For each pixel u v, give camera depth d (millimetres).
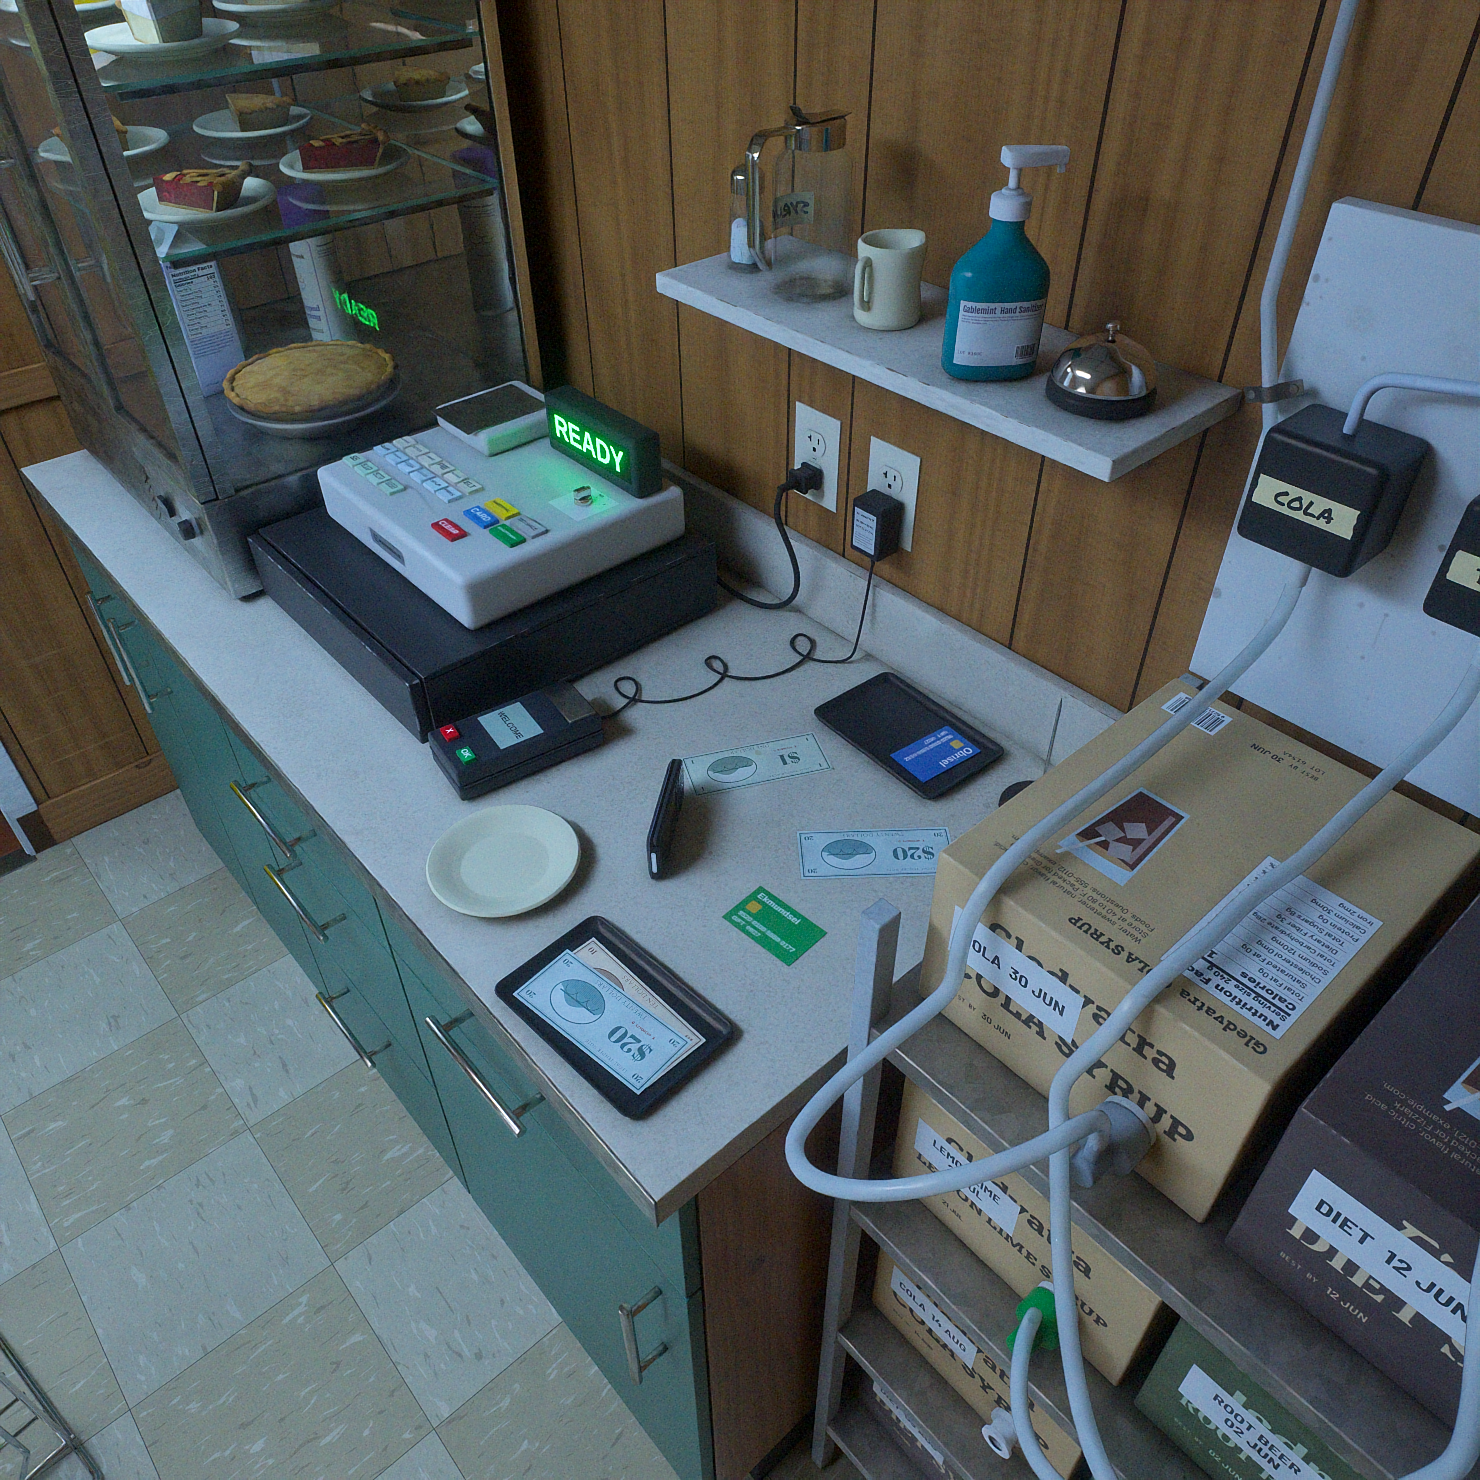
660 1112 938
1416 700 889
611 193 1431
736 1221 1010
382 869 1145
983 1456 1164
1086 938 749
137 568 1571
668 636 1443
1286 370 853
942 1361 1202
